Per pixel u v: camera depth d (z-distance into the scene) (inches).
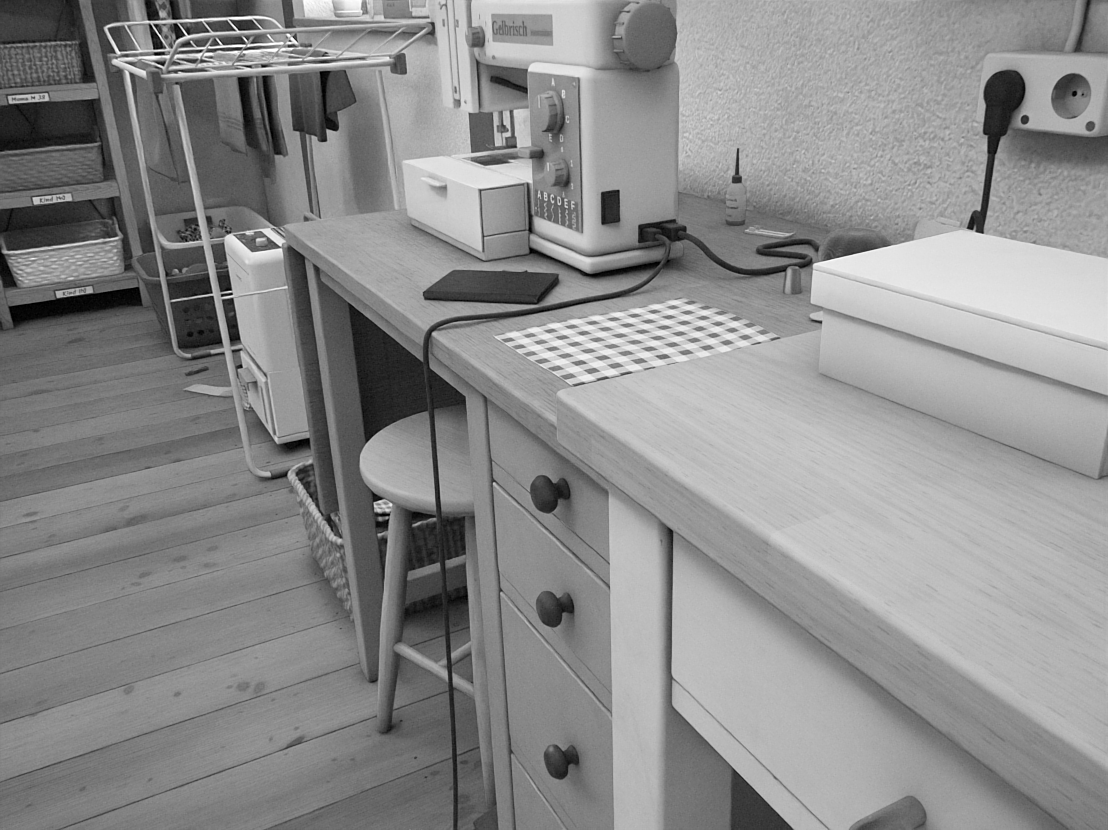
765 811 30.22
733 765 18.03
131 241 141.88
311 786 56.36
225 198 162.42
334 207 128.89
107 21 146.58
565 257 43.05
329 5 122.73
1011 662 11.03
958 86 40.78
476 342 34.99
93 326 138.24
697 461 15.91
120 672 66.66
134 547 81.80
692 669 18.45
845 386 18.55
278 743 59.69
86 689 65.16
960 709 11.23
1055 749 10.17
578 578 31.43
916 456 15.77
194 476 93.55
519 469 33.85
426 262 45.55
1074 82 35.27
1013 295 16.15
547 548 33.16
